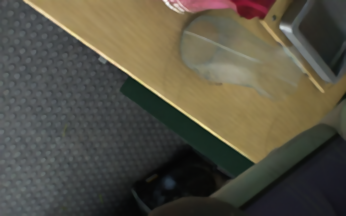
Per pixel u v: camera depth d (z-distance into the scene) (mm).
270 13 590
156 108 1164
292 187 53
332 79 677
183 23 532
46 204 1456
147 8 497
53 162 1412
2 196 1356
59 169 1434
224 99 619
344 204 53
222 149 941
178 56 546
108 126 1478
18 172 1356
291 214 50
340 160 57
